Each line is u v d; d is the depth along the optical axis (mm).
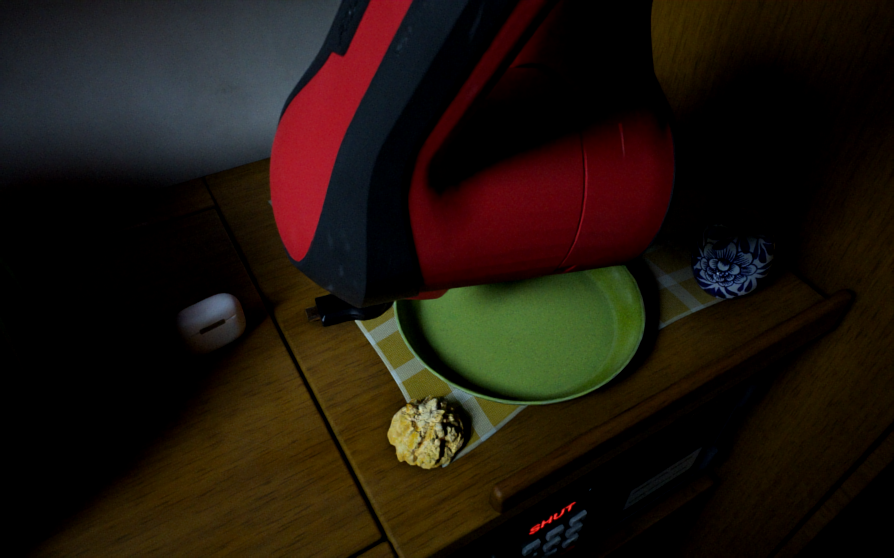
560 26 264
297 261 261
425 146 206
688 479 799
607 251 290
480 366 521
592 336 546
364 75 199
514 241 261
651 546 889
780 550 816
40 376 419
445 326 548
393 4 180
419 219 235
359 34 199
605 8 256
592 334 547
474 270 266
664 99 295
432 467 461
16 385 377
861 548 1208
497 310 563
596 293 579
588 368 523
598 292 580
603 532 748
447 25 164
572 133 261
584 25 258
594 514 675
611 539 783
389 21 183
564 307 567
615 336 545
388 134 197
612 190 269
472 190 242
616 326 552
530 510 556
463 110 194
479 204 245
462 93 187
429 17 166
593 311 565
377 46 190
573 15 258
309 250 245
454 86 184
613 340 543
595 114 263
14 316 383
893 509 1263
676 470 739
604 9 256
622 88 266
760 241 526
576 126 262
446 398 506
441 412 466
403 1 176
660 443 635
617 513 724
